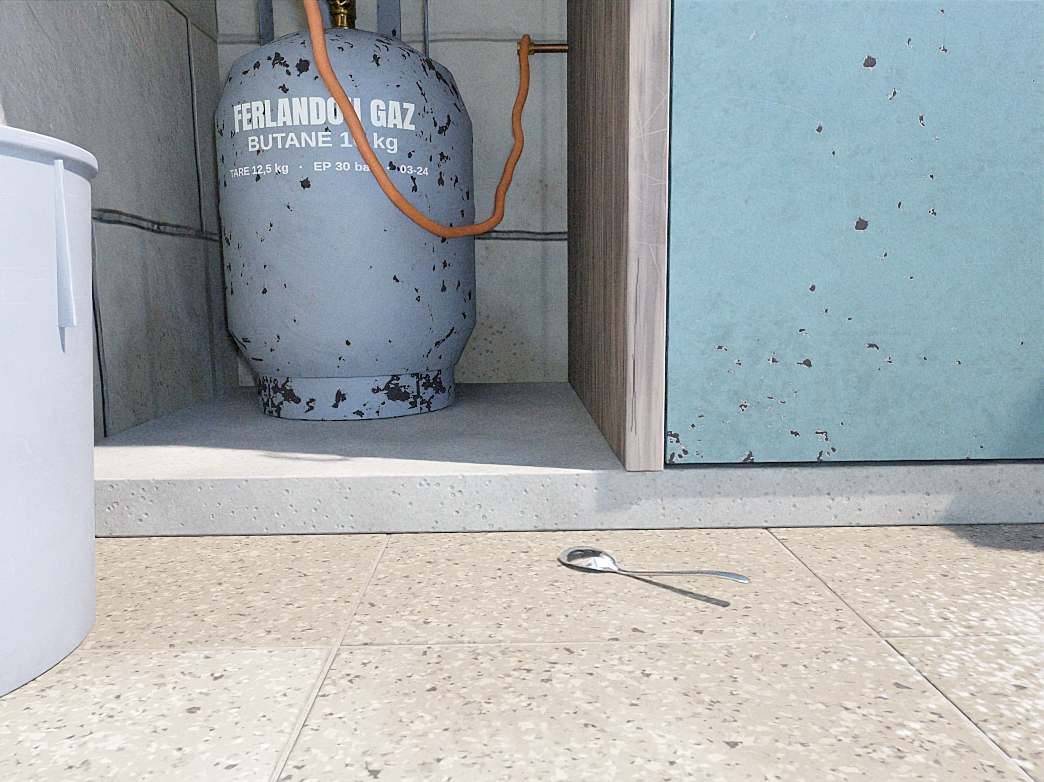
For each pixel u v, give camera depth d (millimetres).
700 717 332
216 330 1023
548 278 1092
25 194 342
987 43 531
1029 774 292
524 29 1044
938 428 569
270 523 582
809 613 435
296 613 444
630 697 349
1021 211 547
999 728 321
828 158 541
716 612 438
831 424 568
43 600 372
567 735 320
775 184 543
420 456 634
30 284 349
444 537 575
